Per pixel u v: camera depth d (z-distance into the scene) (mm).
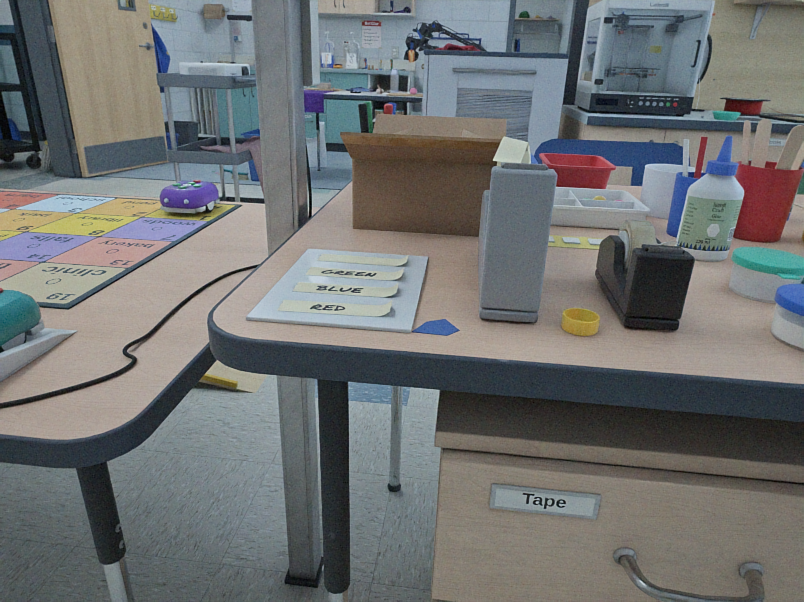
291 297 505
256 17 691
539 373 415
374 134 625
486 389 425
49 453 504
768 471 474
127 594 697
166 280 868
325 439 556
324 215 795
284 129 738
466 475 496
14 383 586
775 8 2530
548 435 498
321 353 430
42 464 510
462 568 539
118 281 859
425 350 428
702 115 2372
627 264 517
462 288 550
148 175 4656
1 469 1330
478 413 526
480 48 4285
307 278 551
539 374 415
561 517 501
